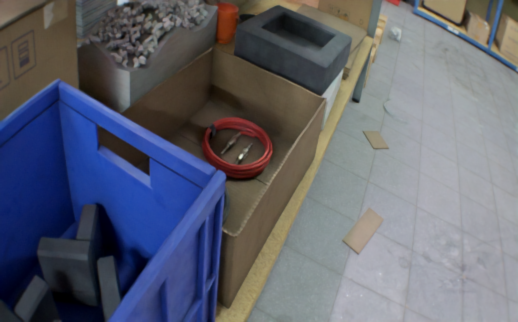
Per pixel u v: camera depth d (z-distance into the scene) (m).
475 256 1.130
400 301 0.954
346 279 0.981
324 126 0.961
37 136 0.432
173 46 0.928
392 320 0.905
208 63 0.864
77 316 0.444
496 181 1.513
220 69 0.879
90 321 0.446
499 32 3.252
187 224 0.333
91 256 0.429
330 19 1.481
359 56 1.373
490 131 1.890
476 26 3.141
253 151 0.817
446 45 2.912
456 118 1.881
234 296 0.551
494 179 1.521
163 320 0.342
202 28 1.054
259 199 0.537
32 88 0.519
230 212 0.676
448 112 1.908
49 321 0.380
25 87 0.502
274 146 0.845
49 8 0.507
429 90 2.058
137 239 0.492
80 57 0.820
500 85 2.603
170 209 0.437
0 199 0.380
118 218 0.494
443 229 1.201
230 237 0.479
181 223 0.331
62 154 0.494
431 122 1.763
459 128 1.801
